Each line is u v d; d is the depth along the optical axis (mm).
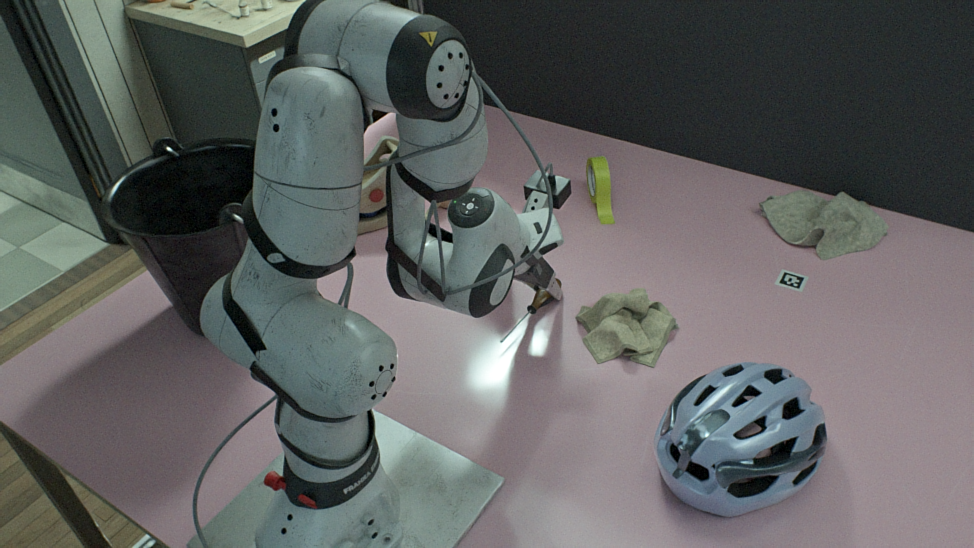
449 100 781
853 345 1292
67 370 1338
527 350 1321
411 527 1049
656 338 1321
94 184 2907
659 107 1752
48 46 2513
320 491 946
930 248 1483
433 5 1954
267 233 773
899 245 1495
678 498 1078
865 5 1395
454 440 1177
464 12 1911
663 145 1803
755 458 1016
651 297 1412
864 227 1485
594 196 1629
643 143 1831
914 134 1473
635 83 1752
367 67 764
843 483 1084
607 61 1761
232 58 2522
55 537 2018
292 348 798
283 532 961
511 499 1090
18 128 2925
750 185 1683
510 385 1260
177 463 1169
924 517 1037
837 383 1229
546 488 1102
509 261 1102
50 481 1462
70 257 2990
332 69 759
